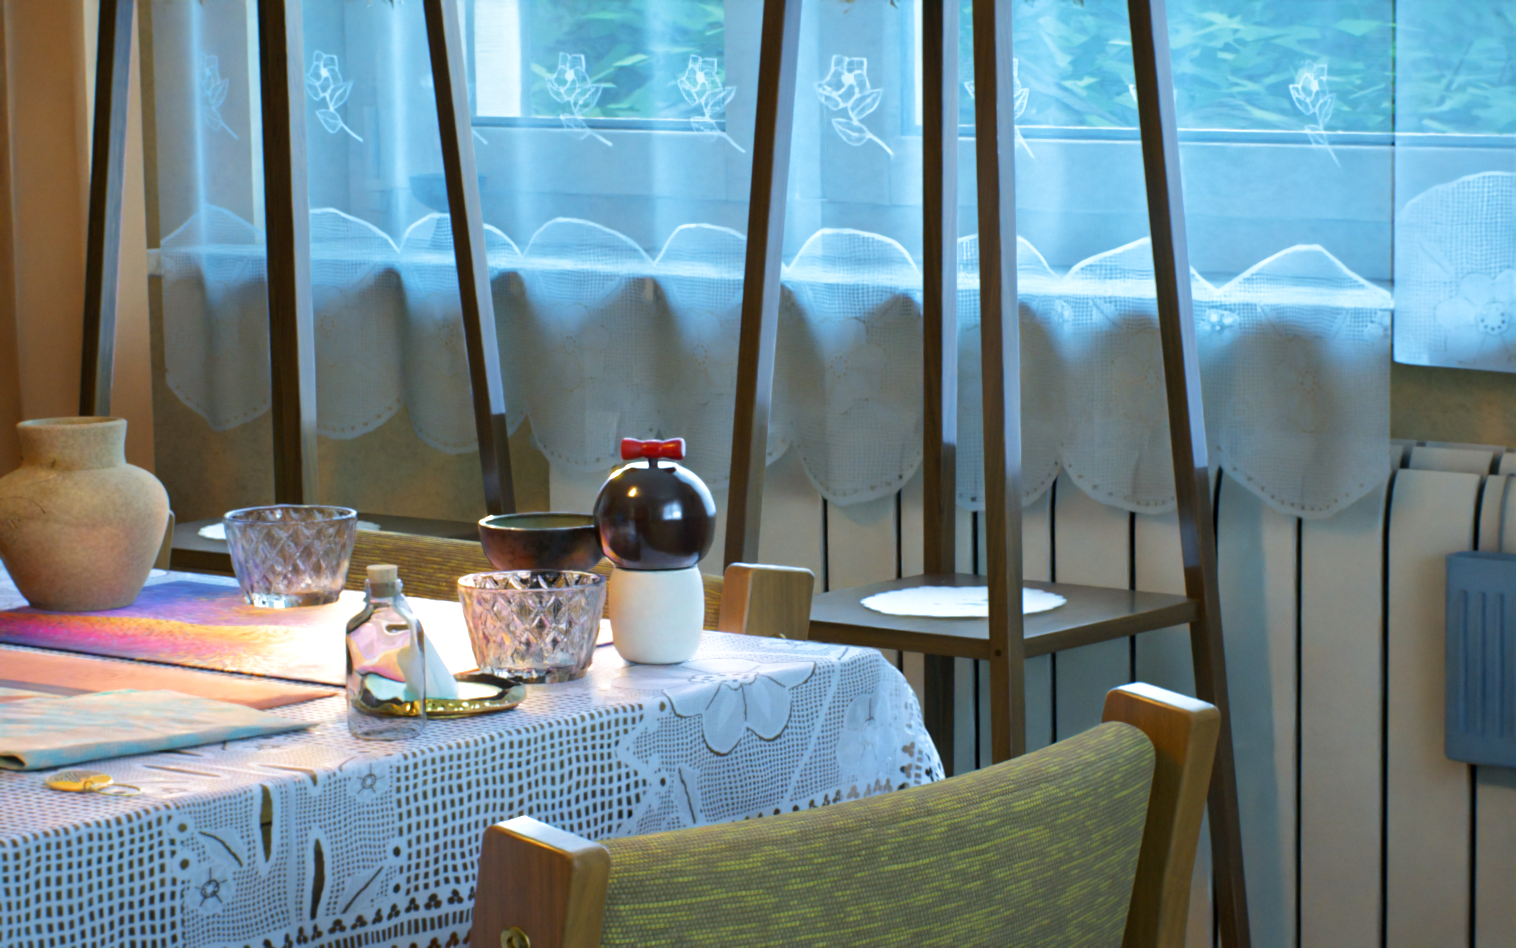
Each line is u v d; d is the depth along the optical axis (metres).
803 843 1.963
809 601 2.692
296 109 3.799
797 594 2.684
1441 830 3.536
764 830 1.958
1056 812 2.091
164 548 3.015
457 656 2.487
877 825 1.996
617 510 2.435
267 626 2.605
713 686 2.389
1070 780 2.106
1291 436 3.549
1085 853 2.127
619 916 1.904
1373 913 3.586
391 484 4.337
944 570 3.703
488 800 2.251
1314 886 3.617
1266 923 3.652
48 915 2.026
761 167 3.453
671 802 2.393
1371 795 3.571
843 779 2.483
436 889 2.227
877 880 1.993
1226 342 3.559
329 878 2.164
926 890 2.020
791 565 3.911
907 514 3.823
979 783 2.061
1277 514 3.593
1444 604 3.506
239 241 4.234
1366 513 3.540
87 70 4.243
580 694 2.372
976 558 3.841
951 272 3.645
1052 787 2.092
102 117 3.926
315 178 4.466
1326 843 3.604
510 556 2.487
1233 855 3.574
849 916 1.985
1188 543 3.535
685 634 2.453
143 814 2.064
